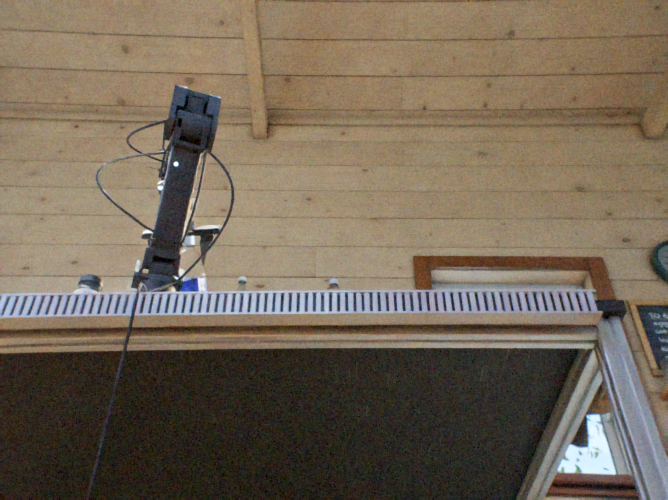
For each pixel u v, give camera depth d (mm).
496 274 2978
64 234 3075
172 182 1264
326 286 2904
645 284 2924
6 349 1143
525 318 1099
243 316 1099
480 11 3314
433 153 3424
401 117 3570
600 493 2360
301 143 3465
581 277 2990
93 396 1327
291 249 3030
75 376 1275
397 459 1524
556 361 1236
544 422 1396
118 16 3332
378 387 1307
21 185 3258
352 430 1430
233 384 1299
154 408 1362
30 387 1301
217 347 1142
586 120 3552
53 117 3536
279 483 1615
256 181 3293
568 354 1219
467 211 3180
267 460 1529
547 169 3354
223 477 1590
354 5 3298
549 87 3499
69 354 1223
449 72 3457
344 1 3292
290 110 3555
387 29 3352
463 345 1136
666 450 2456
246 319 1105
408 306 1100
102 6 3311
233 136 3492
